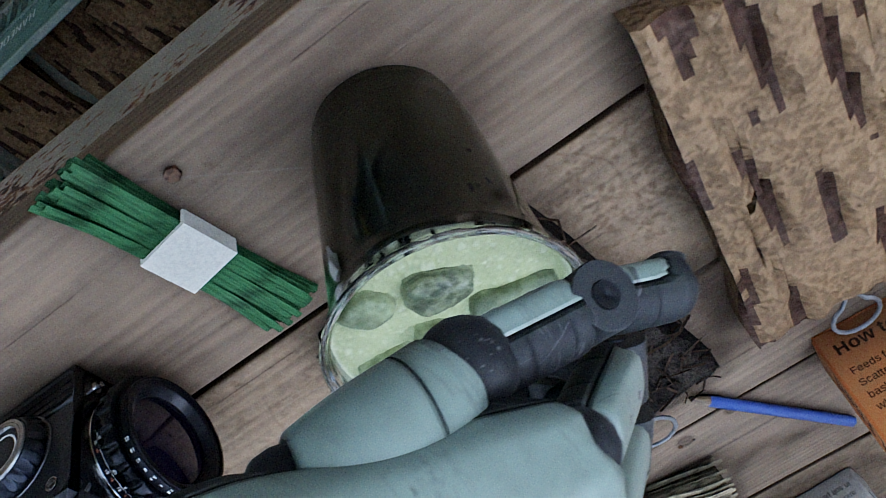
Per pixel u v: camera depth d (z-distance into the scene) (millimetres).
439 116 347
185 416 466
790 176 450
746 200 452
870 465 729
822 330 586
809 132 435
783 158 442
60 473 405
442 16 371
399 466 159
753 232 475
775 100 419
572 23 388
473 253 302
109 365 459
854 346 569
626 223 478
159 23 1182
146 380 447
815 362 610
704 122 415
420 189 307
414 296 301
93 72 1233
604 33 395
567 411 178
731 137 426
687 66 394
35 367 448
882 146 454
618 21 393
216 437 469
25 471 412
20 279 410
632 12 384
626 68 410
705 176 440
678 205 478
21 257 402
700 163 432
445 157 322
